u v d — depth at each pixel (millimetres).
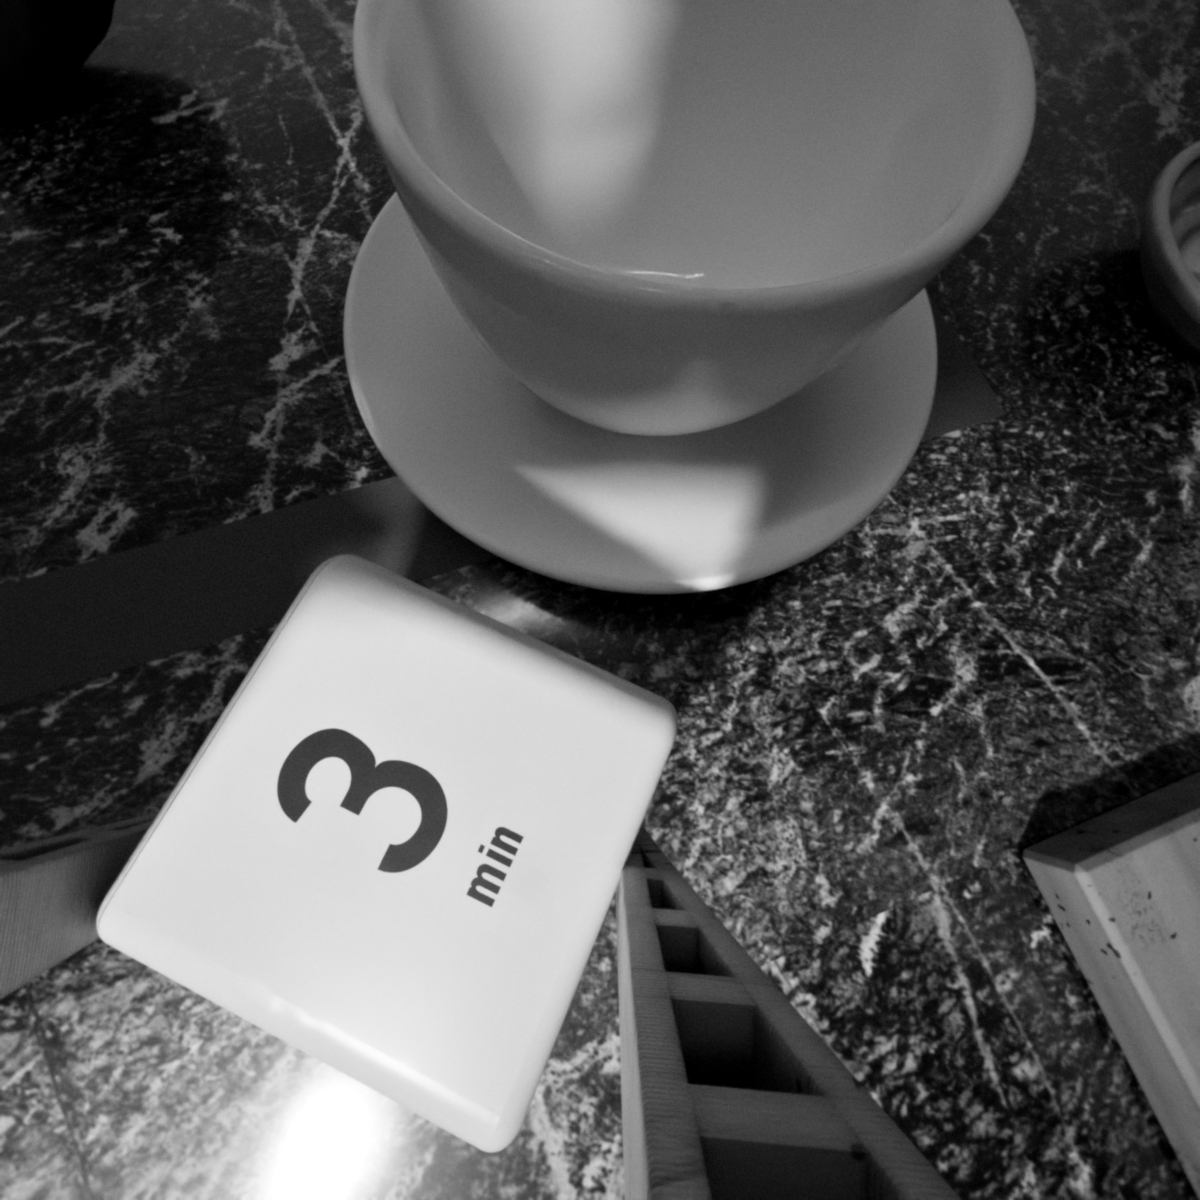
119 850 66
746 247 135
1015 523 144
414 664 69
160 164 167
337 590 71
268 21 185
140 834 69
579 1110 106
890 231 101
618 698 70
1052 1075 111
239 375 148
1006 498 146
